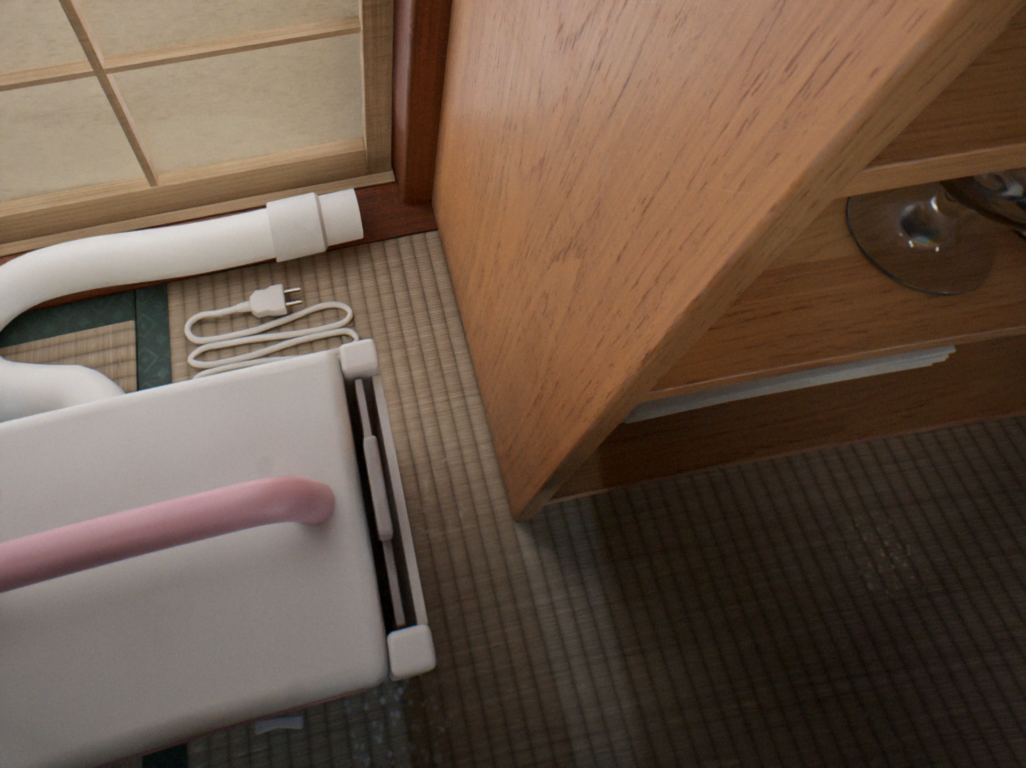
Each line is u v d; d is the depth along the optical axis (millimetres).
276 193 938
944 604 743
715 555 757
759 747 692
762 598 741
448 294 879
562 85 423
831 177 239
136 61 714
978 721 705
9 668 482
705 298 314
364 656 481
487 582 745
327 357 567
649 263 353
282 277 890
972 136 251
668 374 448
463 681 710
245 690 474
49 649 485
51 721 470
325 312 870
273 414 547
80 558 461
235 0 692
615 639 725
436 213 909
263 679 476
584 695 706
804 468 794
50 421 547
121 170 869
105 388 758
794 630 730
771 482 787
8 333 863
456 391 828
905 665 721
